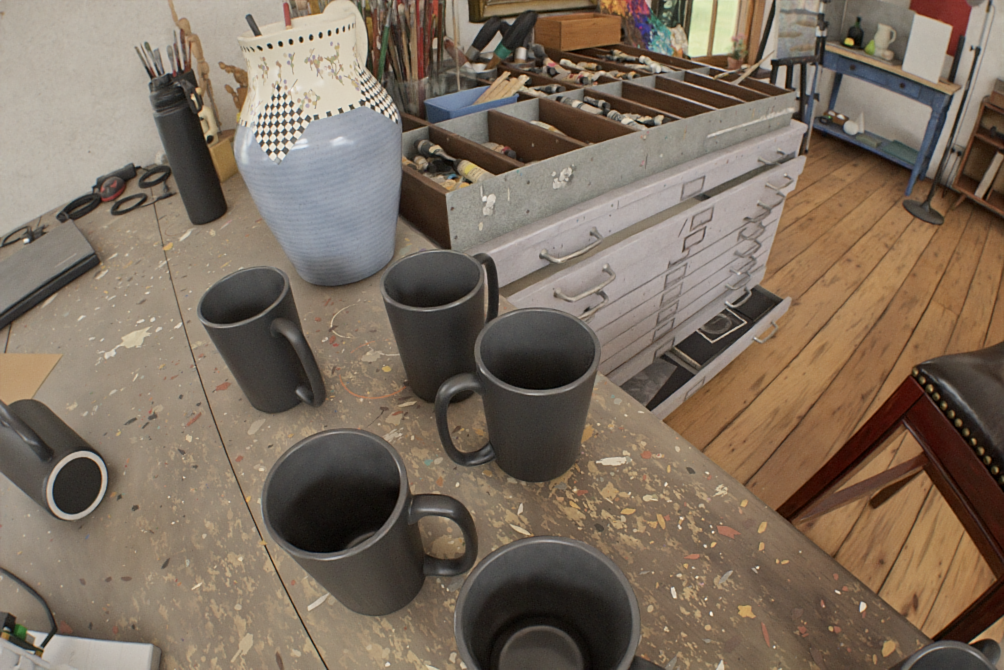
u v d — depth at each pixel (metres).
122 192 0.939
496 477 0.414
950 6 2.033
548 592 0.286
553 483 0.408
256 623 0.316
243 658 0.295
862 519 1.103
